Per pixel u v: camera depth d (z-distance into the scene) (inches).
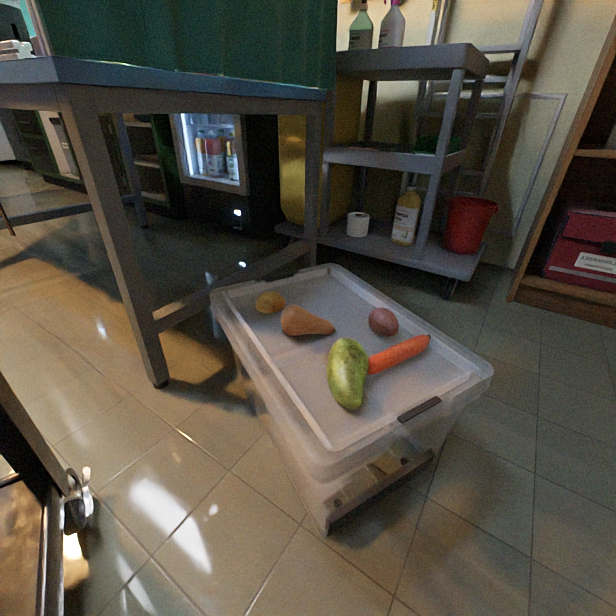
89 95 22.73
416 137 65.77
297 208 66.84
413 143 65.35
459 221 55.43
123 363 40.34
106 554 23.21
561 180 45.46
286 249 51.19
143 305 31.50
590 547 24.44
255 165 71.05
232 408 34.78
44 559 16.36
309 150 48.15
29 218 63.27
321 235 64.19
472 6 55.01
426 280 62.77
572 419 34.78
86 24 20.89
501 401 36.69
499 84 57.34
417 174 71.29
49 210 65.90
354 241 62.20
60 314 49.25
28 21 56.99
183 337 45.20
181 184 87.58
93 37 21.32
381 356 23.35
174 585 21.82
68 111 22.44
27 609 14.93
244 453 30.29
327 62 42.45
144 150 95.14
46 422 32.62
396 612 20.96
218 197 77.31
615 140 45.13
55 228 82.57
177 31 25.60
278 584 22.02
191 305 36.72
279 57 34.45
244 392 36.78
